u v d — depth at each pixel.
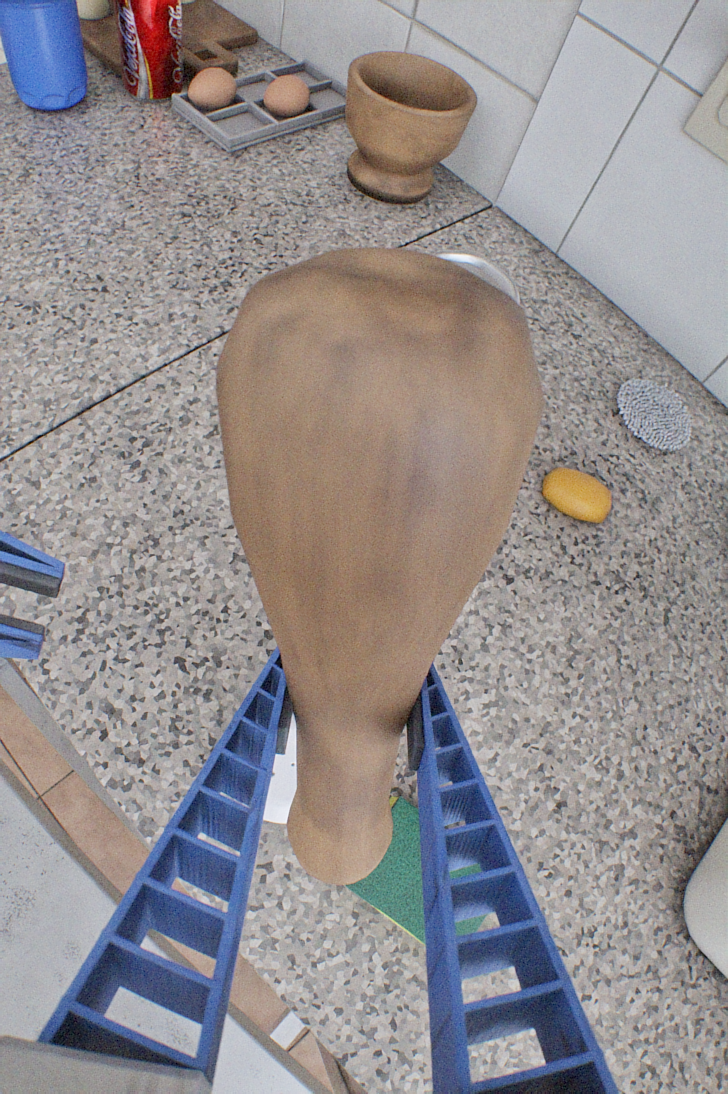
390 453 0.064
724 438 0.529
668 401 0.520
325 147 0.597
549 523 0.451
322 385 0.063
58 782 1.098
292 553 0.078
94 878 0.437
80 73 0.532
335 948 0.312
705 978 0.335
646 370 0.544
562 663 0.407
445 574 0.080
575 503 0.444
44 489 0.388
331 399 0.063
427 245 0.556
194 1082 0.056
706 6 0.361
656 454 0.502
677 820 0.375
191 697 0.353
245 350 0.069
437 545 0.075
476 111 0.556
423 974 0.313
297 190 0.557
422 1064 0.293
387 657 0.094
